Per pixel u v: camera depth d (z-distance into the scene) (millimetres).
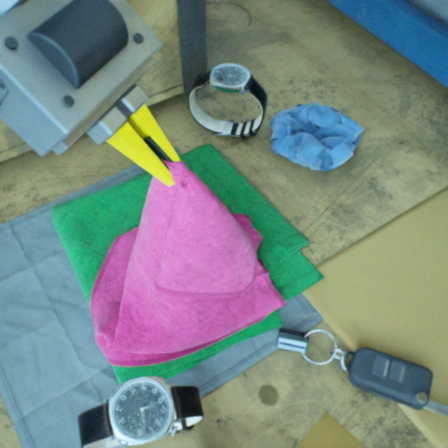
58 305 441
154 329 395
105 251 453
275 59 655
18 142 510
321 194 520
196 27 529
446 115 593
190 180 326
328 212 506
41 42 260
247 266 395
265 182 529
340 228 494
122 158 548
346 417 387
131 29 302
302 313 438
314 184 528
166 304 381
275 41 679
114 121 299
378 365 395
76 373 405
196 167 517
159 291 359
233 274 384
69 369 407
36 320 432
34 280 455
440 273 464
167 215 346
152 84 550
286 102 605
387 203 513
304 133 529
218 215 349
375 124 583
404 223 498
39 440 375
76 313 436
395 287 455
